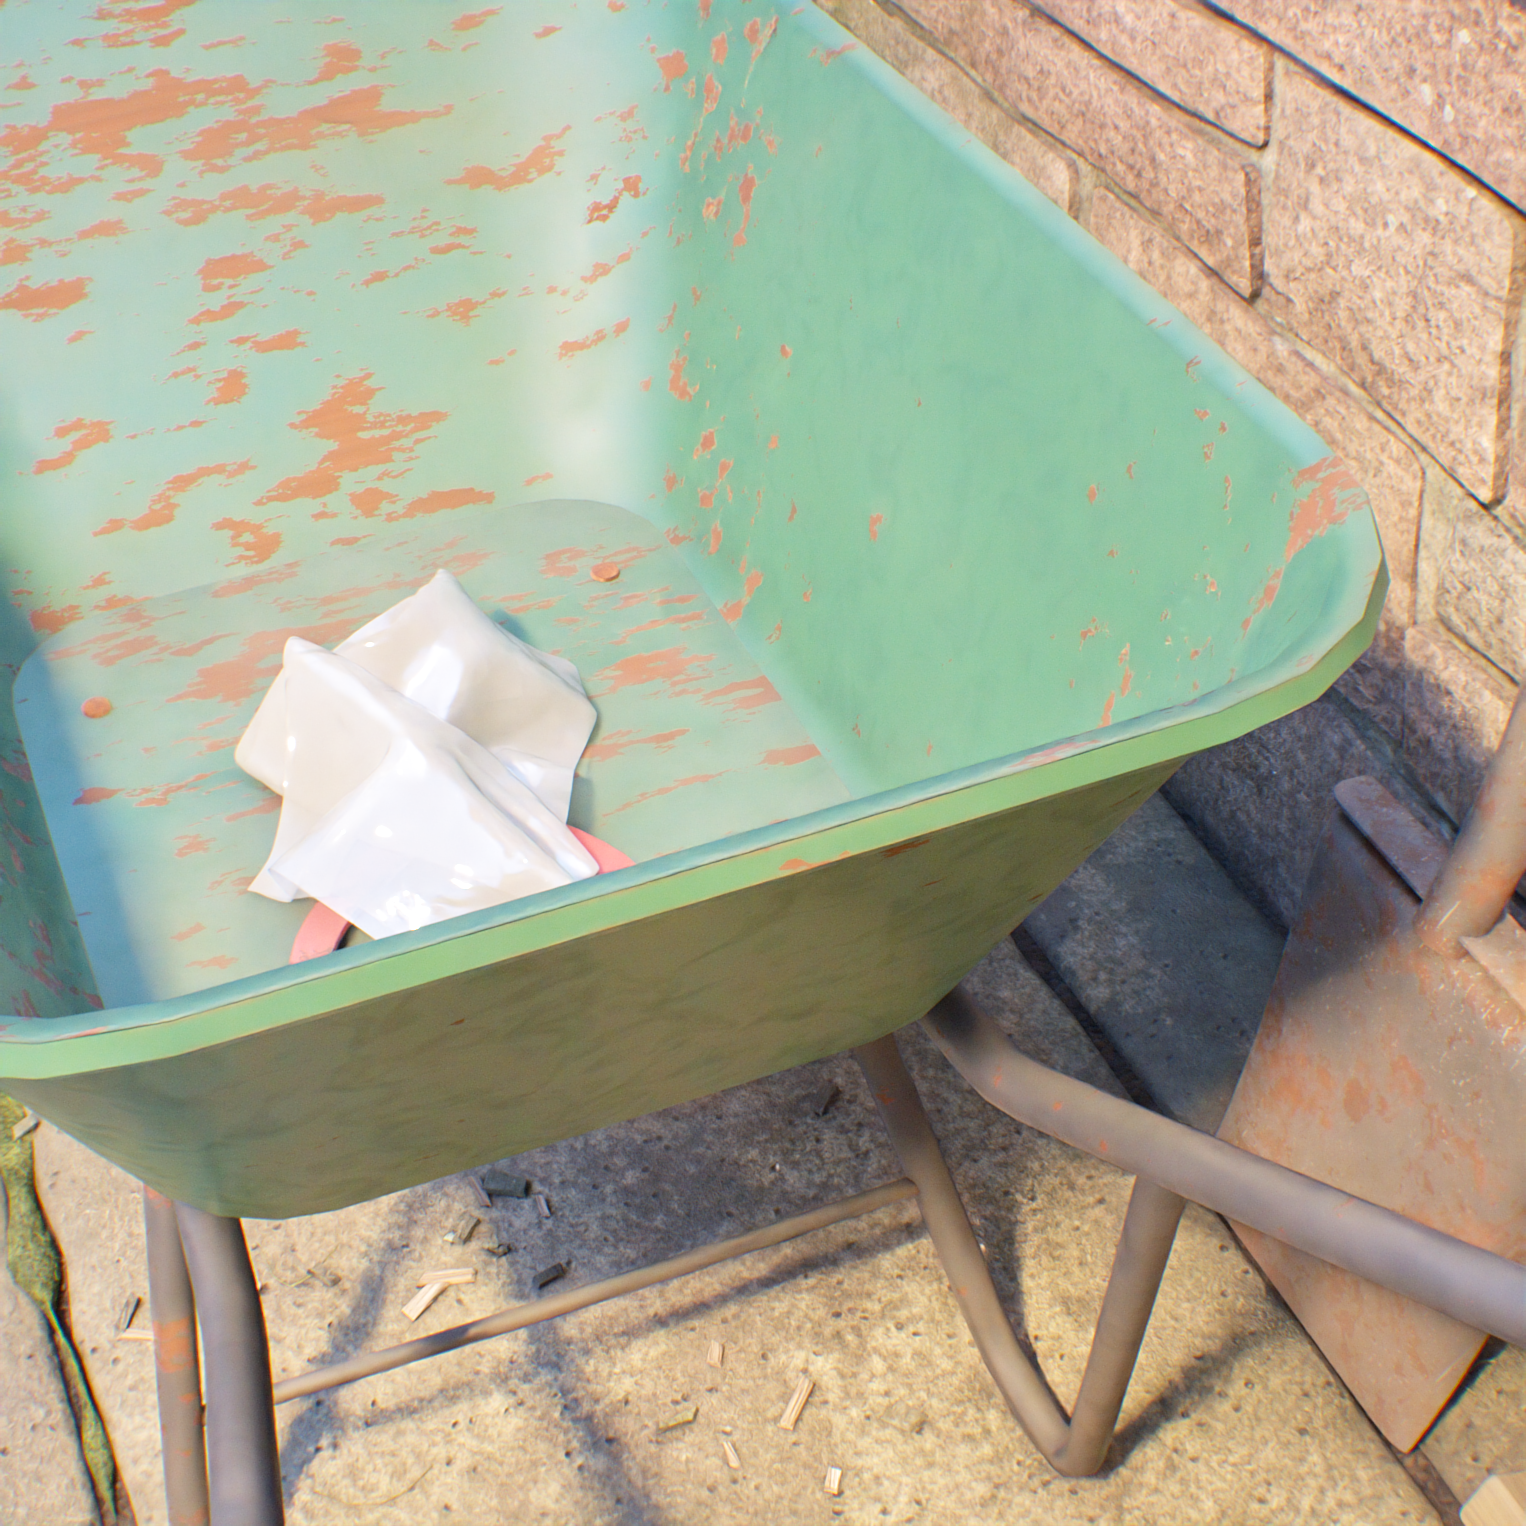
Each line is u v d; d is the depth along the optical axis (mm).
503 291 1404
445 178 1404
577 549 1356
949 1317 1396
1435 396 1326
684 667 1275
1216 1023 1573
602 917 752
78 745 1228
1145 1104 1537
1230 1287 1409
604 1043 915
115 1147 871
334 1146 905
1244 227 1461
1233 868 1706
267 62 1381
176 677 1271
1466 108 1214
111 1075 767
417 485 1377
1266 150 1433
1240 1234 1433
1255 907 1663
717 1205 1463
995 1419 1341
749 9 1320
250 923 1129
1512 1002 1183
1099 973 1611
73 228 1337
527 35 1422
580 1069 933
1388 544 1421
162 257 1350
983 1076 1071
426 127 1404
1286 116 1391
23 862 1126
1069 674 1066
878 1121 1514
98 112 1349
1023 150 1709
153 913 1133
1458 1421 1327
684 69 1379
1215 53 1428
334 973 725
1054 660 1075
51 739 1232
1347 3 1284
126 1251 1427
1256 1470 1308
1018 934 1657
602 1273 1421
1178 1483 1304
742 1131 1509
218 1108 823
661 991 885
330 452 1365
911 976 991
